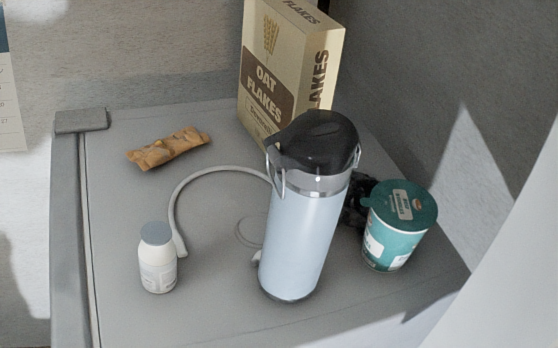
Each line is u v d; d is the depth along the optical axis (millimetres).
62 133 854
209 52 1118
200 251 639
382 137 1083
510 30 632
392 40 998
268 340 518
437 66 847
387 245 555
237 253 635
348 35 1198
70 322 537
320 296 569
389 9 992
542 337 266
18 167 1190
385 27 1019
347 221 657
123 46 1065
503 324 322
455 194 814
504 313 323
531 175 303
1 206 1252
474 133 752
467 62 755
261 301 567
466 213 780
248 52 803
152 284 563
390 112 1039
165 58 1104
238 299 571
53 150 822
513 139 648
